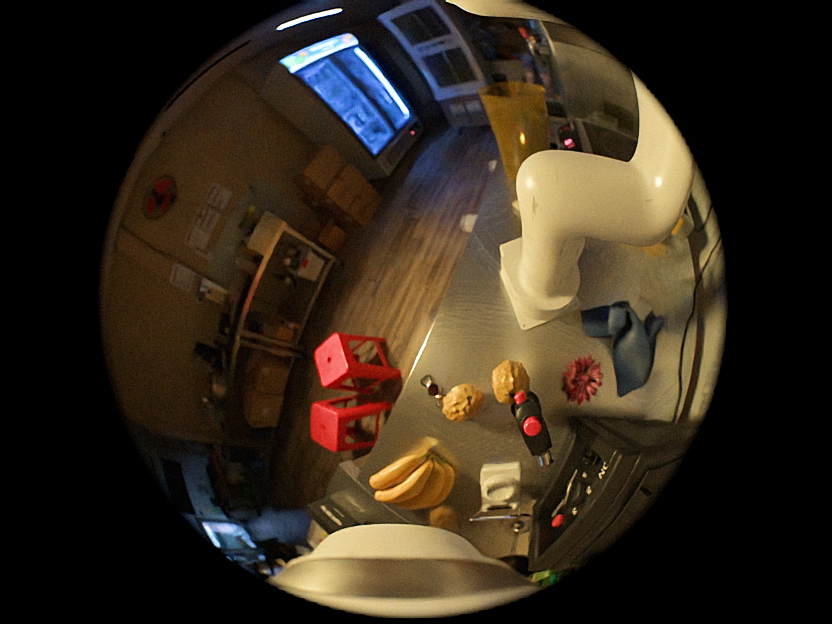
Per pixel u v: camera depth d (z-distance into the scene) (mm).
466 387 297
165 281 866
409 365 1274
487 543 161
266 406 1421
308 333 1931
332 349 1036
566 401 240
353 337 1142
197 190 933
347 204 1799
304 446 1482
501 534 164
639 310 199
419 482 240
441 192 1666
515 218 397
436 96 1401
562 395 248
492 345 343
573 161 88
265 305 2006
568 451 178
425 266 1473
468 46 633
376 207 2059
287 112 1191
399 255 1637
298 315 1839
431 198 1698
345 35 577
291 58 493
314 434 910
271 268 2069
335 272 2016
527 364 300
